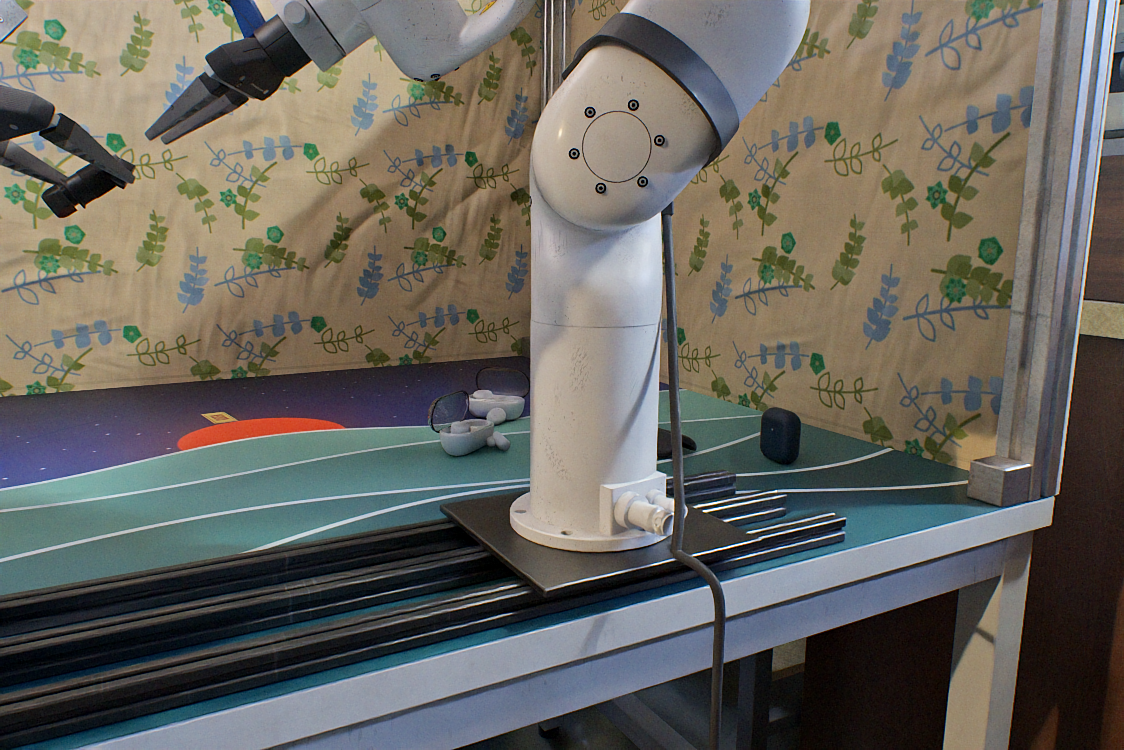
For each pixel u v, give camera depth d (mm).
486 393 1076
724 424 1058
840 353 1006
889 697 1281
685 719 1768
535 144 496
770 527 647
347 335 1412
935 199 877
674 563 569
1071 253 747
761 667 1465
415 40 695
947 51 852
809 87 1014
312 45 744
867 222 956
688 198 1233
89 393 1211
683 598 582
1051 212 735
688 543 597
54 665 464
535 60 1497
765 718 1492
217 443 949
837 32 971
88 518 711
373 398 1194
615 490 579
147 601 545
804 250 1043
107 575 598
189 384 1282
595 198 484
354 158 1370
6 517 711
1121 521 962
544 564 559
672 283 602
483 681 512
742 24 467
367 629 482
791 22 474
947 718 855
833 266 1005
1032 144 744
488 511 659
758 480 831
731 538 607
